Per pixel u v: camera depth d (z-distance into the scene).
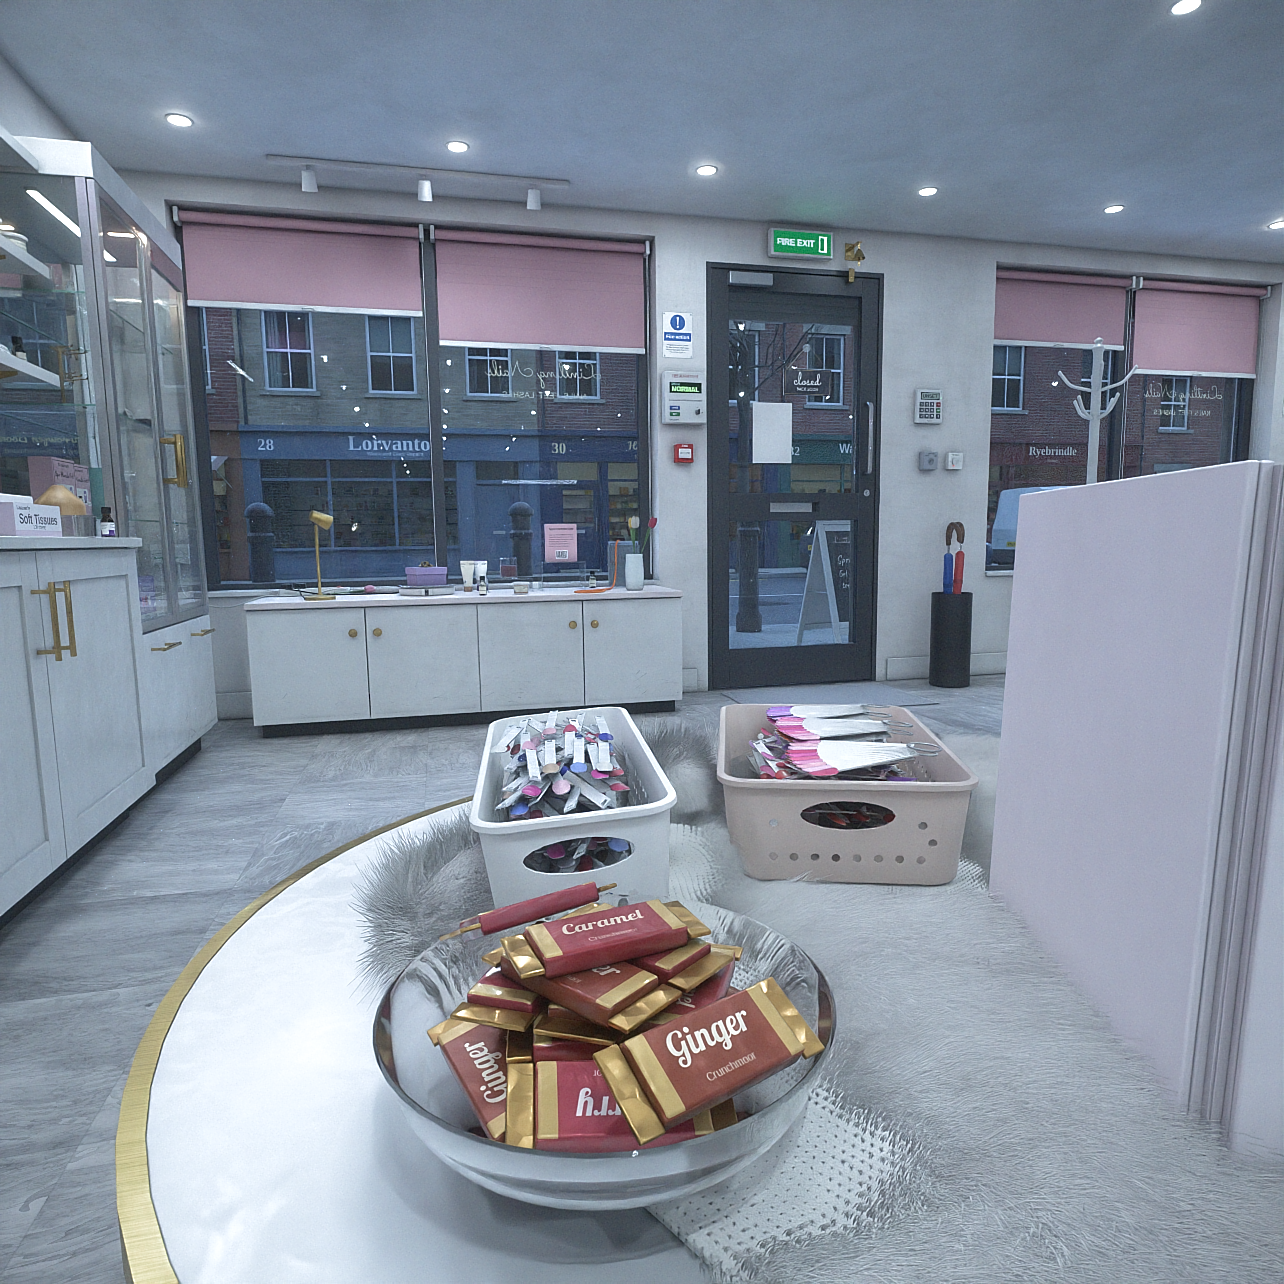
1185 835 0.357
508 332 3.910
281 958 0.559
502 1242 0.330
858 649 4.435
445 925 0.549
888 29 2.517
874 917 0.525
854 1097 0.396
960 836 0.636
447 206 3.693
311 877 0.694
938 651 4.256
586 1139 0.313
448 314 3.838
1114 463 4.828
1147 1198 0.308
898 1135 0.377
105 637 2.134
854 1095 0.395
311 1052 0.455
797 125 3.096
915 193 3.727
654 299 3.990
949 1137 0.367
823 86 2.830
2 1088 1.202
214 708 3.165
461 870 0.622
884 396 4.297
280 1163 0.374
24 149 2.113
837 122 3.078
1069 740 0.463
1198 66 2.740
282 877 1.949
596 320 4.000
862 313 4.220
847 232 4.147
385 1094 0.420
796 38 2.556
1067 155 3.373
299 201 3.551
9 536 1.626
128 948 1.615
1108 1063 0.377
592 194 3.689
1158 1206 0.307
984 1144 0.348
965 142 3.249
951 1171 0.342
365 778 2.758
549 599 3.485
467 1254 0.325
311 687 3.319
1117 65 2.728
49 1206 0.986
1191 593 0.358
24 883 1.663
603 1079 0.334
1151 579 0.388
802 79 2.785
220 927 1.698
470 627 3.440
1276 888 0.327
